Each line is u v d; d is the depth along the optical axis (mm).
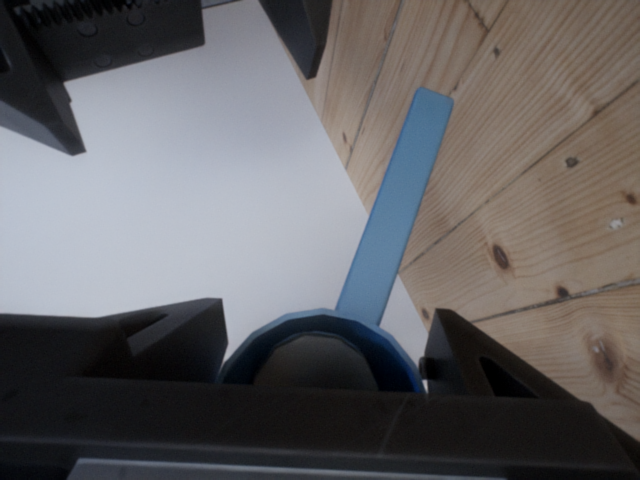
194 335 73
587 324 148
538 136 137
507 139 151
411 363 86
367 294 90
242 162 323
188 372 71
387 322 294
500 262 183
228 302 283
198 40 149
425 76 184
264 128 337
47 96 91
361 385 111
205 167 317
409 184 98
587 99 116
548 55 123
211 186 312
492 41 141
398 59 200
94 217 291
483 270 198
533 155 142
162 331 62
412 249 267
